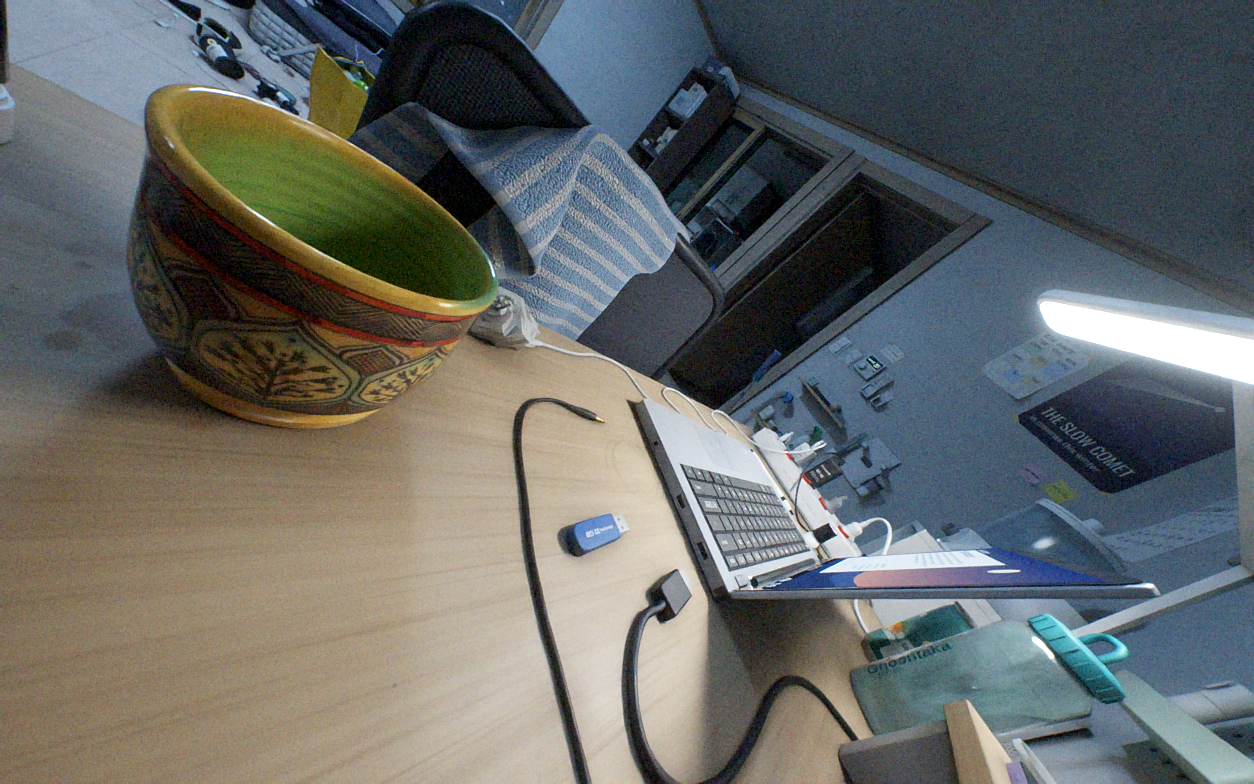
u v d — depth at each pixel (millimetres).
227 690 86
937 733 230
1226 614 566
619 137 3421
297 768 86
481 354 243
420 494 151
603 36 2813
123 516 91
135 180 145
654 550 249
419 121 238
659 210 359
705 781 162
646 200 339
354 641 108
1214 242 1203
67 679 73
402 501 144
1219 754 283
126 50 1032
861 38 1816
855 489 1820
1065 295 339
